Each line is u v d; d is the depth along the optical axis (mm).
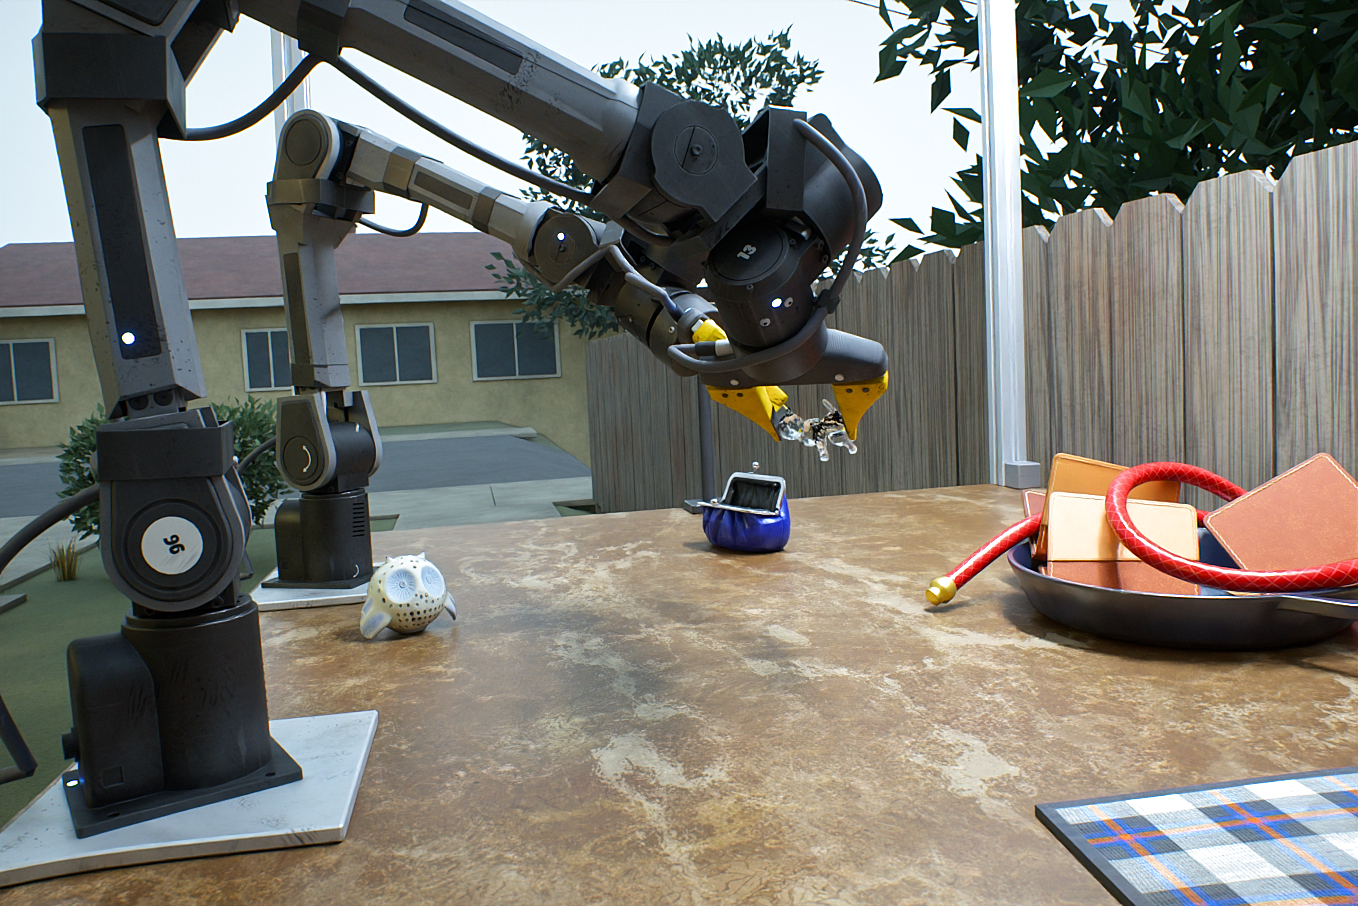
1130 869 367
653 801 459
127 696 443
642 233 592
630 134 526
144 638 449
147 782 449
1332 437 1028
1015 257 1442
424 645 744
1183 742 493
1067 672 613
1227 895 344
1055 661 636
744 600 836
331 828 426
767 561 994
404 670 682
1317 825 390
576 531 1234
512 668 676
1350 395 1003
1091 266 1418
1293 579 613
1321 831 386
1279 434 1100
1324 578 609
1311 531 698
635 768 498
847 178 564
